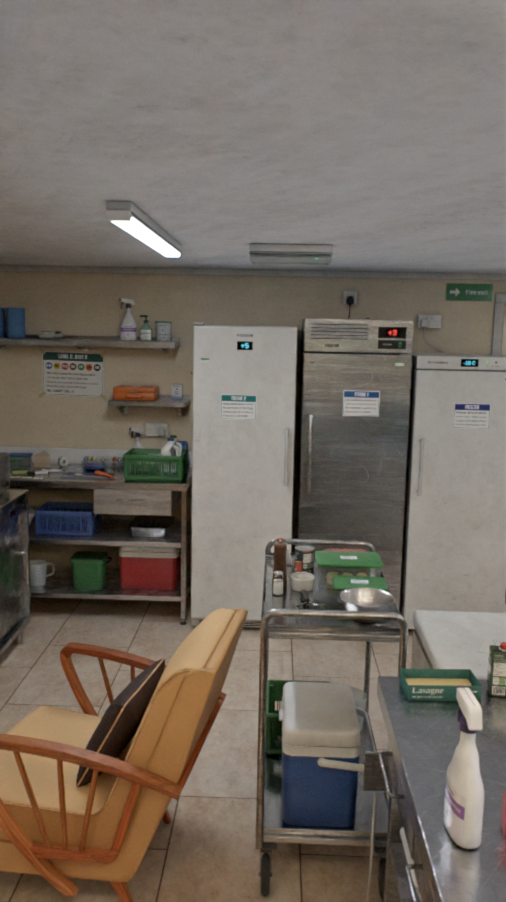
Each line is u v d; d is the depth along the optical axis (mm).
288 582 2867
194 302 5045
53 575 5123
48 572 5183
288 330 4397
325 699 2724
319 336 4391
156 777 2277
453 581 4594
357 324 4371
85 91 1272
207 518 4580
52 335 4951
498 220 2624
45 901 2477
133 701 2433
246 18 960
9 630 4212
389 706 1936
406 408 4435
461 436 4460
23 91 1280
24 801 2399
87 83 1230
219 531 4590
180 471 4675
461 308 4999
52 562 5346
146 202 2393
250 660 4295
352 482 4511
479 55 1071
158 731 2301
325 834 2520
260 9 932
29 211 2639
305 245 3456
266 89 1241
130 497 4654
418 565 4586
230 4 919
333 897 2519
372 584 2666
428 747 1749
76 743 2684
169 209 2525
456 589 4601
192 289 5032
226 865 2657
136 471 4717
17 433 5214
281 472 4524
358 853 2732
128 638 4563
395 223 2744
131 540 4746
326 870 2643
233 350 4424
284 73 1162
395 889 2116
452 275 4954
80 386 5150
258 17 956
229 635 2498
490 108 1322
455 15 938
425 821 1485
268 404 4465
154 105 1344
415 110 1342
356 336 4385
